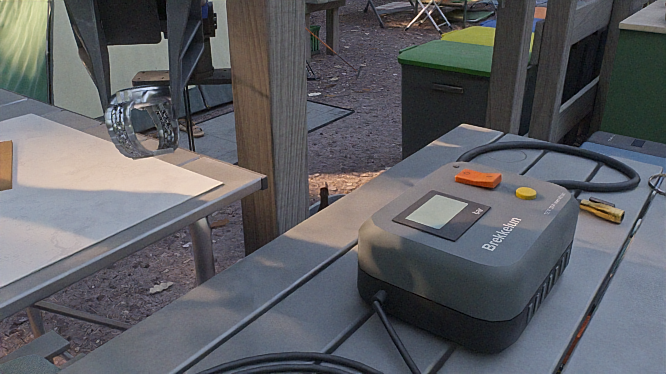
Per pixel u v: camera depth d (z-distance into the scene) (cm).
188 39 41.3
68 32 255.0
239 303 45.8
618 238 54.9
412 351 40.8
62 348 102.9
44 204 56.5
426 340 41.9
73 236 50.9
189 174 63.0
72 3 36.9
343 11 625.6
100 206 56.1
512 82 140.7
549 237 42.0
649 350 40.7
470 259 38.4
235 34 69.5
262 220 78.6
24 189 59.6
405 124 185.3
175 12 38.4
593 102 218.4
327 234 55.7
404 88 180.4
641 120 171.3
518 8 133.7
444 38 201.2
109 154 68.2
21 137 73.4
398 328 43.1
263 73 69.0
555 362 39.8
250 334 42.5
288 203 77.8
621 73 170.2
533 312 42.3
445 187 48.4
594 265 50.7
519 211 44.5
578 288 47.6
